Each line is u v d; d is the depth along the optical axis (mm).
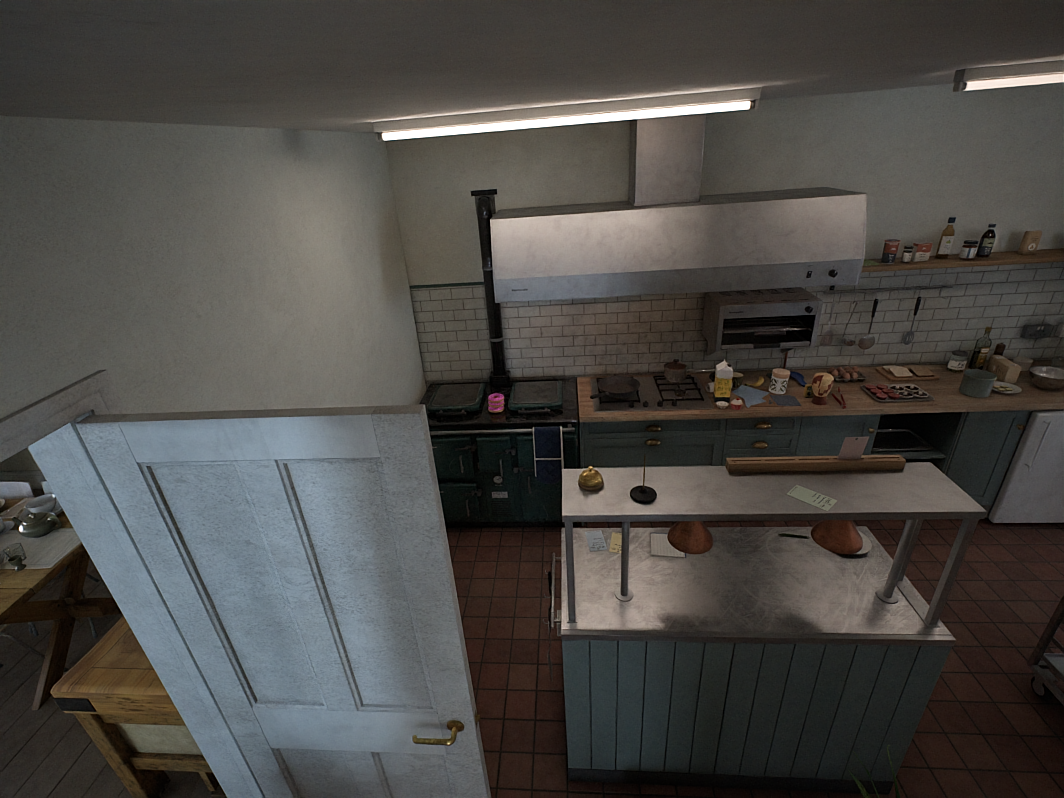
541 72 1050
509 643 2912
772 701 1935
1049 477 3232
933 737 2313
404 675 1471
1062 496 3284
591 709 2038
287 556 1287
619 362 3789
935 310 3451
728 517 1636
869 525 3540
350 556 1282
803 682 1876
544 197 3336
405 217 3459
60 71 666
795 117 3035
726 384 3277
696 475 1822
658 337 3682
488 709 2579
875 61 1371
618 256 2908
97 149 1242
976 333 3497
